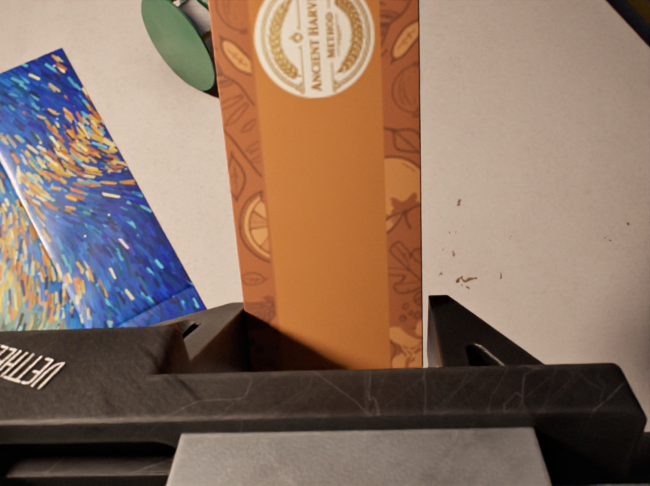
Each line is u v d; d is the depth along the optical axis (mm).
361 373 68
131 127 414
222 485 60
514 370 66
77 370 72
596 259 424
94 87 419
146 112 418
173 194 404
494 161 436
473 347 106
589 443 64
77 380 70
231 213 405
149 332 77
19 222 388
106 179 402
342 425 63
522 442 61
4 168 396
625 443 63
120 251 390
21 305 374
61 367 72
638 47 477
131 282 385
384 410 63
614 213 435
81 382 70
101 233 392
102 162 405
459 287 408
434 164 431
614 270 423
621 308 416
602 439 63
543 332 406
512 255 418
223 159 415
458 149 436
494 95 451
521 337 403
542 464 59
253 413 64
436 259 412
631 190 442
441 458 60
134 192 401
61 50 423
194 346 89
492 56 460
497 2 474
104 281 384
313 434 64
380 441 62
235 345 109
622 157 448
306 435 64
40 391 69
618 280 422
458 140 438
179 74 424
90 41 428
